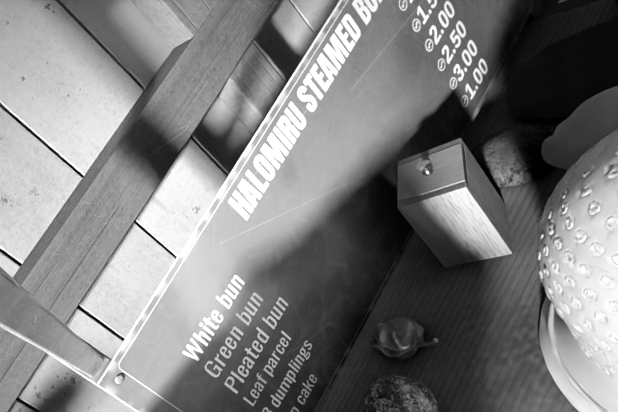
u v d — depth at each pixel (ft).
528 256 1.480
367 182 1.655
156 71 2.017
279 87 2.103
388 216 1.712
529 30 1.989
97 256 1.805
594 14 1.804
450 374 1.450
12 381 1.708
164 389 1.382
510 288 1.465
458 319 1.526
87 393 2.002
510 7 1.908
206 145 2.146
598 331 0.962
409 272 1.751
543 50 1.803
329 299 1.624
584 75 1.623
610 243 0.892
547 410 1.230
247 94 2.036
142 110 1.840
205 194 2.164
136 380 1.342
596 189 0.937
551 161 1.435
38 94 1.822
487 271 1.546
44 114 1.837
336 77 1.559
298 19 2.303
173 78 1.878
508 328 1.406
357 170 1.631
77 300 1.786
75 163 1.903
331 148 1.574
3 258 1.816
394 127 1.689
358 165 1.631
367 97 1.623
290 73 2.309
